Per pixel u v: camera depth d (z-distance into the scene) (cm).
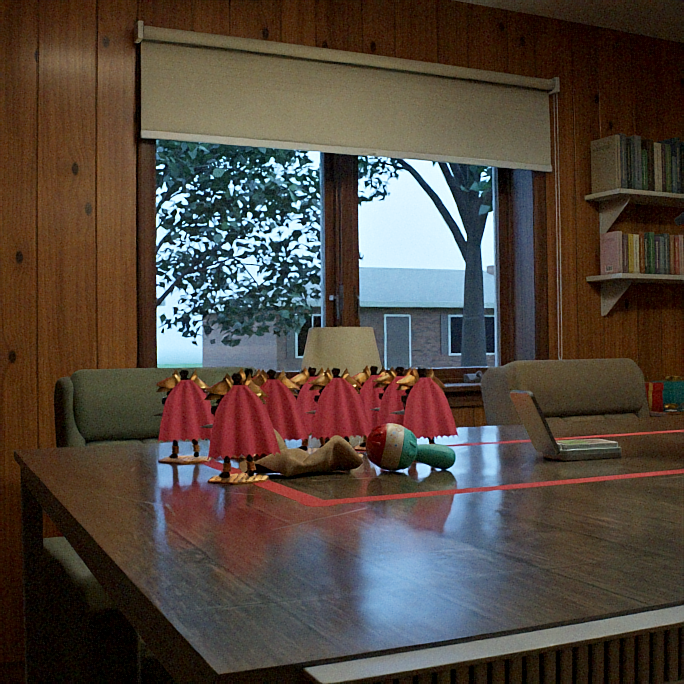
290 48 336.1
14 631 301.6
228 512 105.6
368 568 78.4
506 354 404.3
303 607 66.8
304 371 162.7
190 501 113.3
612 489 118.3
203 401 154.1
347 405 155.5
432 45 371.1
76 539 108.6
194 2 330.2
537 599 67.9
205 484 127.3
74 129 312.2
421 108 363.0
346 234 368.1
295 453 135.1
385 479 130.4
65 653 206.9
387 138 356.6
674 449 160.8
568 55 399.7
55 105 309.6
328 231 369.9
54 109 309.5
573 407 323.4
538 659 58.0
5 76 302.9
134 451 168.1
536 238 389.9
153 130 318.7
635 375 336.2
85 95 313.8
